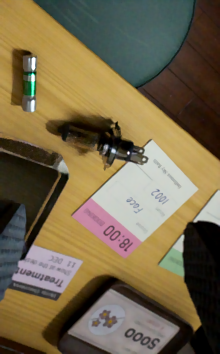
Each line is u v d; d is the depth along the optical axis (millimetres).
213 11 1235
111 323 422
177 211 405
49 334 408
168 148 375
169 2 595
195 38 1247
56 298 393
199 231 113
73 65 321
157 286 431
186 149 382
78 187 360
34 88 305
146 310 431
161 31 606
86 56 321
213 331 91
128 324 430
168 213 400
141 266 415
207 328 95
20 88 314
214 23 1249
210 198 412
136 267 413
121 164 366
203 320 100
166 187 388
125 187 373
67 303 401
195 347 1139
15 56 304
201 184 402
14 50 303
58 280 387
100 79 332
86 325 412
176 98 1299
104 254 395
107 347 432
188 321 465
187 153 384
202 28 1243
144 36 598
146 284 425
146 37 600
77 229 375
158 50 617
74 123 338
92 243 386
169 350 458
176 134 373
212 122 1374
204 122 1364
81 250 384
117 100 343
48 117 329
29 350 399
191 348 1126
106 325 421
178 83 1282
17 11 294
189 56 1262
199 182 401
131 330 435
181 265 429
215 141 1405
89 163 355
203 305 101
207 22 1241
